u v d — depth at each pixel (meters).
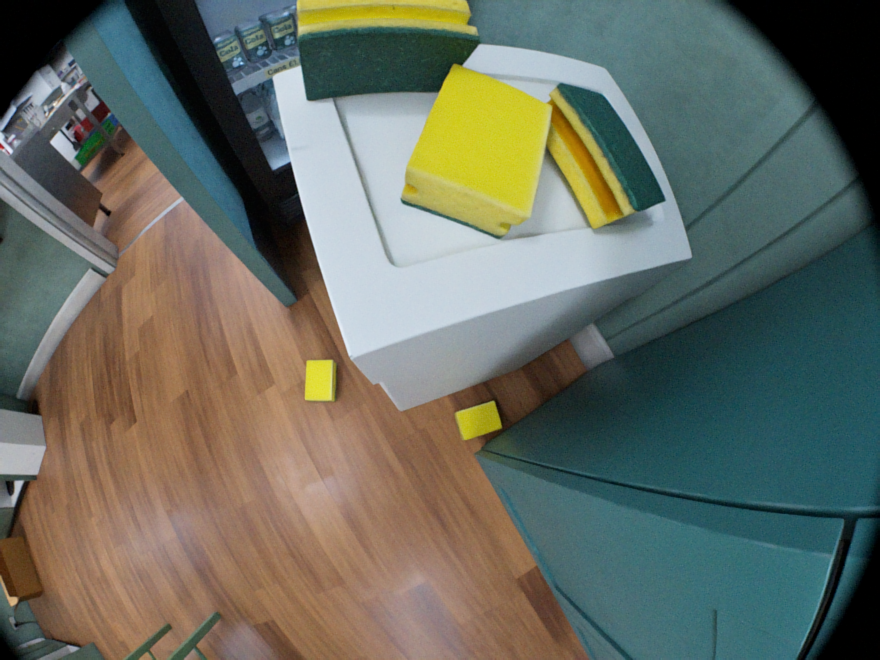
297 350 0.739
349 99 0.140
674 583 0.099
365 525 0.660
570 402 0.491
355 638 0.593
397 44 0.085
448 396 0.721
